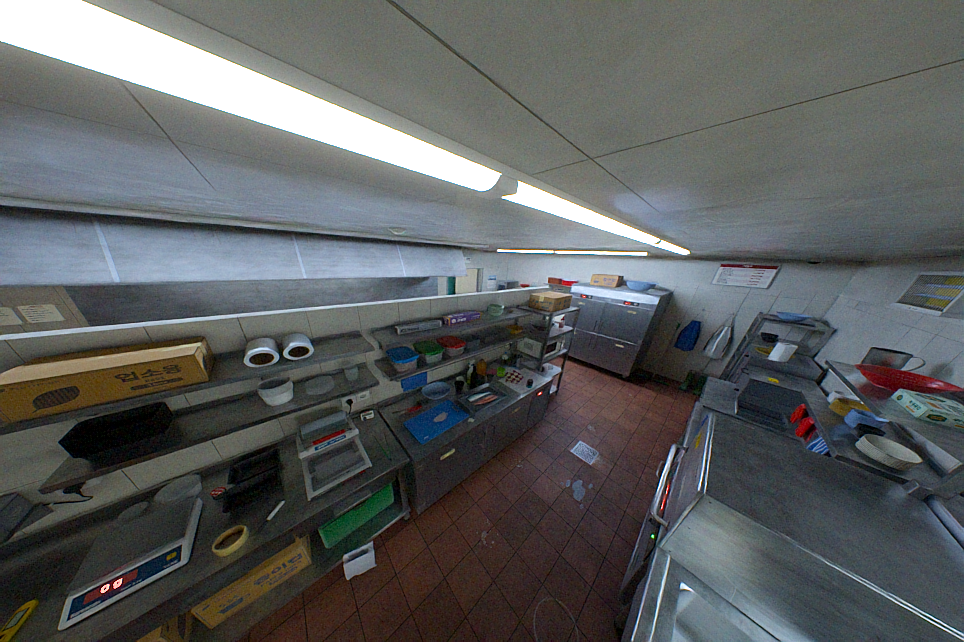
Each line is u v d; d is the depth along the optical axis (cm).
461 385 193.0
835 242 105.6
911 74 16.8
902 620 54.8
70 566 81.2
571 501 173.8
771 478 85.8
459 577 129.7
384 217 99.8
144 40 14.8
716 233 96.9
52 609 71.7
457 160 31.4
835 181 36.8
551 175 40.5
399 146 26.7
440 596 122.1
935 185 36.3
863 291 205.7
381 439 143.0
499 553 141.1
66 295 199.0
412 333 149.4
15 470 80.0
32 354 74.7
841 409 127.0
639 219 75.5
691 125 24.2
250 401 112.3
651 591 81.3
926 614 53.0
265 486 111.5
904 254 142.6
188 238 186.1
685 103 21.0
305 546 118.2
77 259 153.7
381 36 16.0
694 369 346.9
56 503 87.9
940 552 65.2
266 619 111.7
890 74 16.9
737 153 29.5
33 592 74.9
